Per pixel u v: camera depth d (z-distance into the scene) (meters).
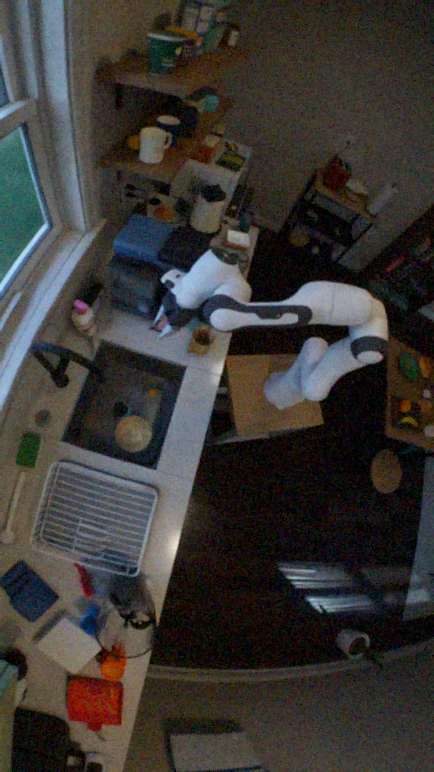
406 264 2.295
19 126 0.373
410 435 1.467
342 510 2.036
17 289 0.663
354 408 2.331
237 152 1.215
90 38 0.301
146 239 0.787
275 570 1.764
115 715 0.582
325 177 1.758
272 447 2.013
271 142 1.773
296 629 1.666
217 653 1.480
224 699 1.151
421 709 0.963
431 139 1.319
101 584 0.740
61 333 0.912
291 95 1.366
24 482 0.759
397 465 1.752
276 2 0.764
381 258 2.479
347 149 1.655
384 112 1.279
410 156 1.515
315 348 0.976
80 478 0.817
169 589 1.545
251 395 1.272
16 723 0.421
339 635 1.703
